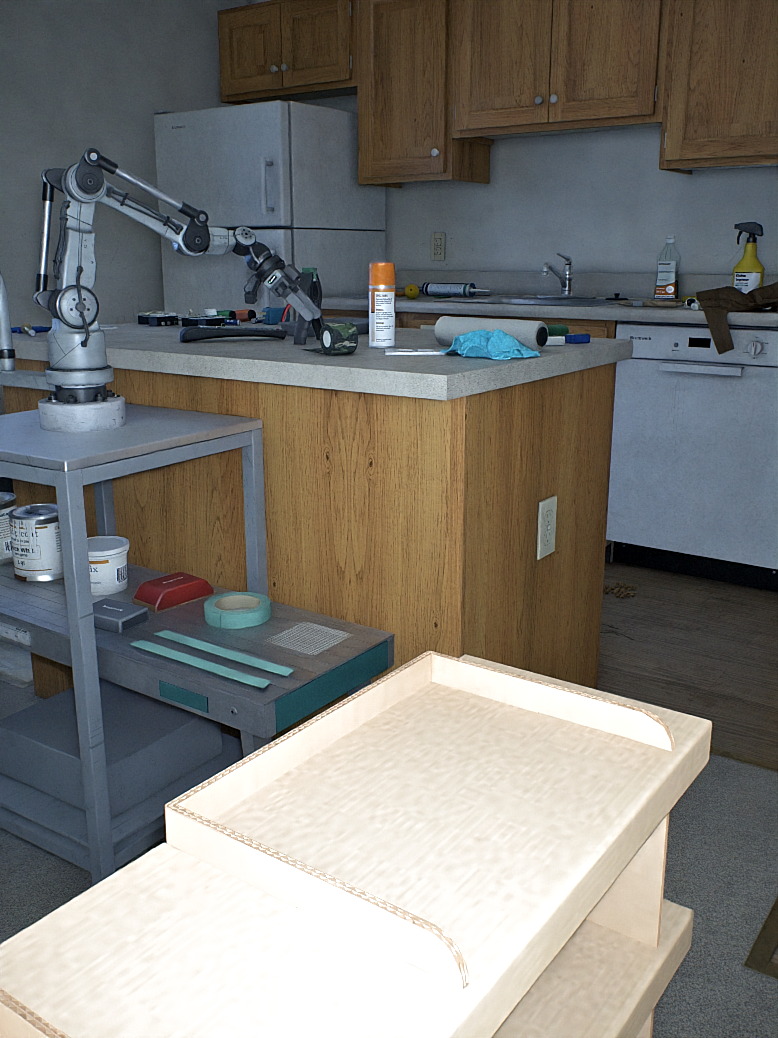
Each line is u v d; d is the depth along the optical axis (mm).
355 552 1761
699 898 1701
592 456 2017
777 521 3080
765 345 2982
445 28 3686
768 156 3150
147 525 2084
